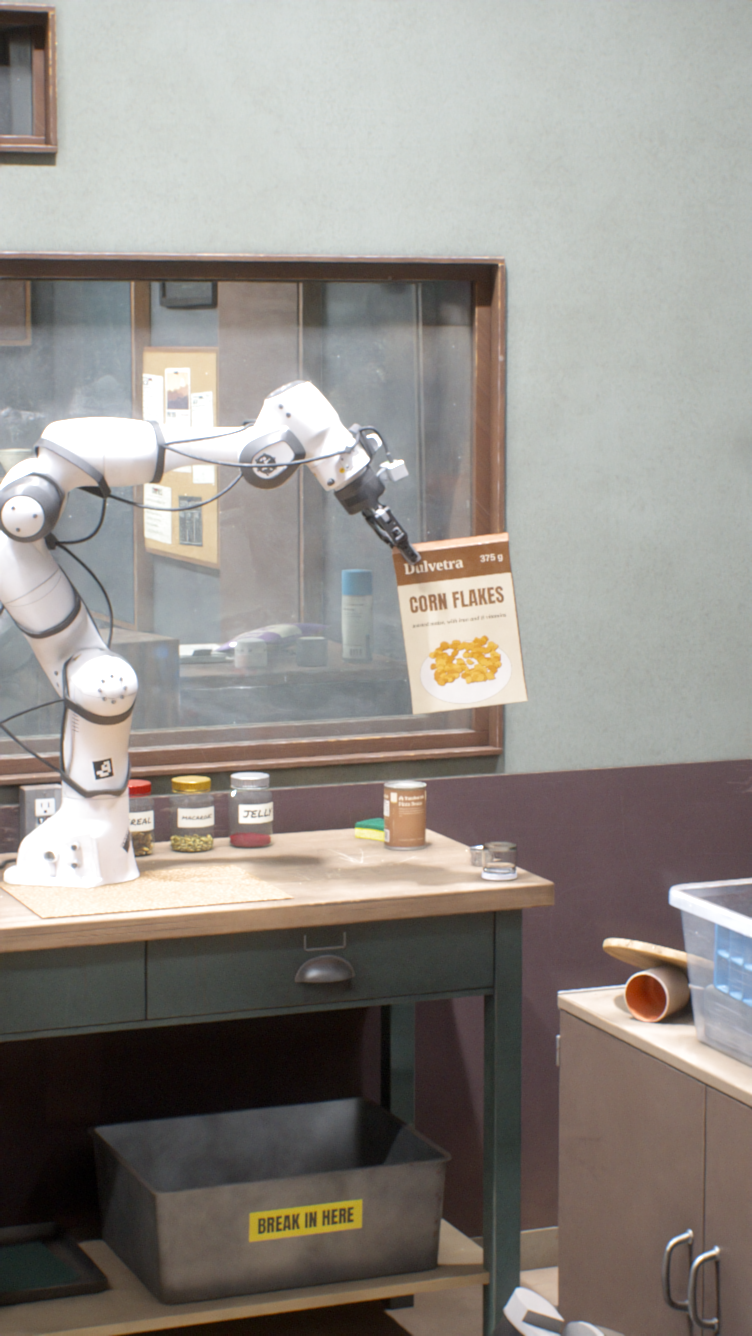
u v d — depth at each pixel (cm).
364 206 497.3
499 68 504.0
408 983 453.7
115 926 429.5
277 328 636.8
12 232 474.0
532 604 518.6
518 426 513.4
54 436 439.4
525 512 515.9
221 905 439.0
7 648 537.9
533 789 522.6
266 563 651.3
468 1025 523.0
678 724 533.1
